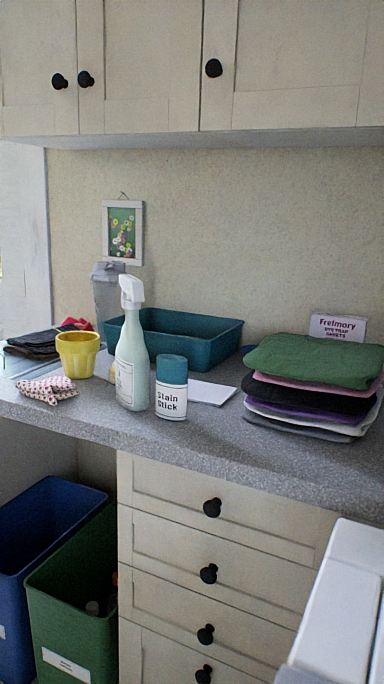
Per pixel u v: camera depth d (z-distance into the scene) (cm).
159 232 148.7
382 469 82.1
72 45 111.2
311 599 54.8
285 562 87.8
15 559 161.1
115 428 93.3
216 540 93.4
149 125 107.6
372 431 95.7
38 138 125.6
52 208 164.1
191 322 148.8
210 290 145.8
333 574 58.5
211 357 124.2
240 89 98.2
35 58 117.1
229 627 98.1
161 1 100.9
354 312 129.2
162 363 94.7
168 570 100.6
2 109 123.9
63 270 168.2
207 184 138.6
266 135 105.1
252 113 97.5
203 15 97.8
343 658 47.7
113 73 109.3
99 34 107.7
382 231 121.7
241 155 132.5
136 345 97.9
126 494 100.7
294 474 79.7
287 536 87.3
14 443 154.5
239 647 98.1
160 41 103.0
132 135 112.9
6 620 131.1
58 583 136.8
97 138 121.2
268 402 93.8
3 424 149.0
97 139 123.4
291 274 134.1
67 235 164.0
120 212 152.0
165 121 105.8
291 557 87.1
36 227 166.7
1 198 172.8
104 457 180.1
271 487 80.9
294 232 131.1
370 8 84.8
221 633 99.4
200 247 144.0
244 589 94.2
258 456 84.9
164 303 153.8
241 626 95.7
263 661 96.3
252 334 143.3
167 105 104.7
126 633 110.6
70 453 181.2
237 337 139.0
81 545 144.5
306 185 127.0
